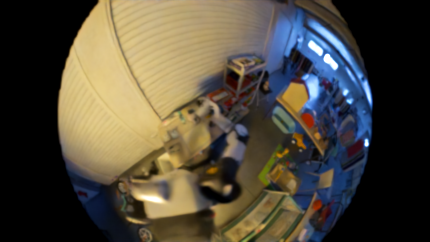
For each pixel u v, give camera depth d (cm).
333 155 60.4
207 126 110.1
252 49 154.0
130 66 53.5
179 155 90.2
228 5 63.0
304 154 147.6
